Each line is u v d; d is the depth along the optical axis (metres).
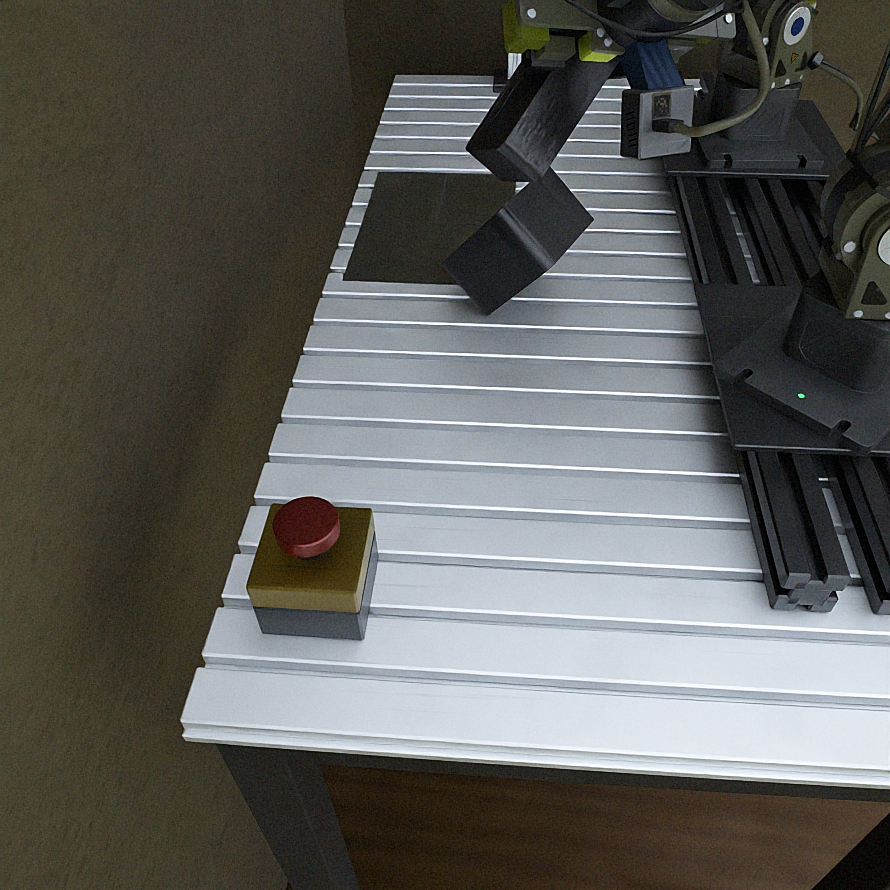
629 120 0.512
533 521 0.580
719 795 1.178
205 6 0.676
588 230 0.868
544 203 0.699
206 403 0.727
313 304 1.096
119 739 0.587
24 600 0.461
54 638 0.494
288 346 0.984
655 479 0.619
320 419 0.665
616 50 0.511
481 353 0.719
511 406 0.668
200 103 0.678
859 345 0.571
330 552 0.497
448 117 1.081
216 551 0.771
